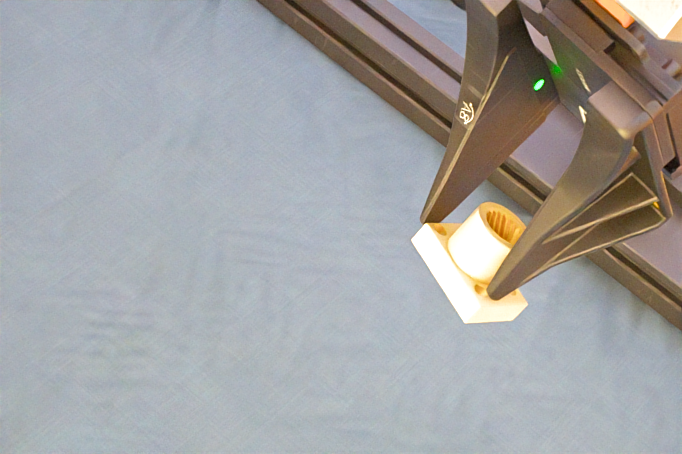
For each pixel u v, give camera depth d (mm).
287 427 830
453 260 625
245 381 842
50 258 859
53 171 900
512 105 614
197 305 866
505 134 628
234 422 823
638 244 929
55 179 897
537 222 588
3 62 946
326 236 926
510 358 904
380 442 840
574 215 578
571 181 571
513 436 868
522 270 611
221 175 935
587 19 545
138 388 820
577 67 568
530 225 591
